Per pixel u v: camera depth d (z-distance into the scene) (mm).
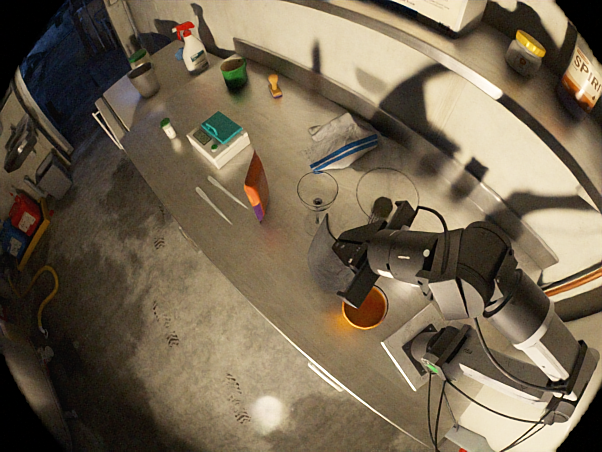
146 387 1261
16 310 1353
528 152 442
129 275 1532
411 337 550
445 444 904
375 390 517
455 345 389
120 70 2501
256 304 597
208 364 1338
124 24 1455
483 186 610
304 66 782
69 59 3255
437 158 676
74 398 1142
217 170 731
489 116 469
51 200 1798
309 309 591
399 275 279
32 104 1195
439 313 575
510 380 272
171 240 1618
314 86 819
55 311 1405
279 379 1312
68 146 1911
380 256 299
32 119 1243
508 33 289
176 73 1009
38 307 1401
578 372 133
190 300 1477
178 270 1545
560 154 207
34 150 1421
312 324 578
